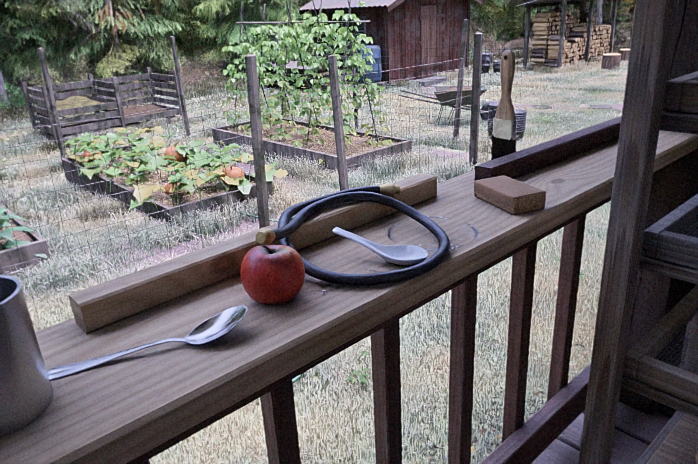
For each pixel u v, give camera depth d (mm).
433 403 2998
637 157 790
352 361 3386
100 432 472
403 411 2979
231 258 725
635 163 794
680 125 776
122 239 5510
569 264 1344
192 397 515
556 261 4554
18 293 473
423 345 3568
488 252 802
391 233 845
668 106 782
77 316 628
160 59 16781
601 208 5589
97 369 557
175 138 9866
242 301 672
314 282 706
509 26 26557
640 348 950
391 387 952
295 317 631
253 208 6005
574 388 1458
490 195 934
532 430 1325
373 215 890
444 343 3540
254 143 4647
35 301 4386
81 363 563
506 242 829
